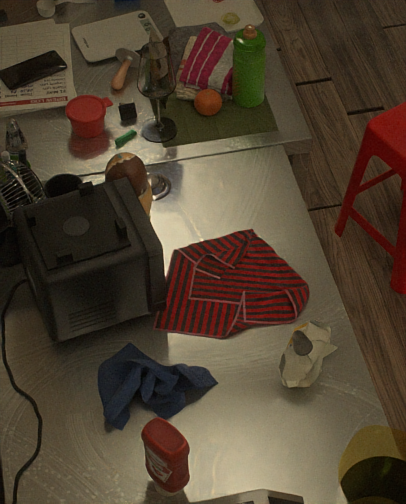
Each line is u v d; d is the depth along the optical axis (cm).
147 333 209.6
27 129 246.7
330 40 391.4
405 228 300.8
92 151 241.9
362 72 379.9
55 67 255.3
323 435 194.8
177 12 273.1
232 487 188.3
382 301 314.9
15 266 220.7
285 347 207.2
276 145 242.6
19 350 207.3
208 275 218.5
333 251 327.3
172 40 257.5
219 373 203.5
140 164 215.9
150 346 207.6
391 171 329.7
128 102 252.2
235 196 232.7
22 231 199.9
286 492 187.6
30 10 274.8
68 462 191.7
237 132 245.3
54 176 223.2
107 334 209.5
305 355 197.8
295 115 248.9
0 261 219.6
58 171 238.0
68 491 188.1
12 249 220.1
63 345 208.0
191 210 230.2
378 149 297.0
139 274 200.0
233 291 215.8
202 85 247.5
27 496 187.5
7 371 203.8
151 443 175.8
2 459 192.2
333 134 360.0
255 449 193.0
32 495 187.6
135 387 196.4
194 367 202.4
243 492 176.2
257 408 198.5
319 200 340.8
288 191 233.5
